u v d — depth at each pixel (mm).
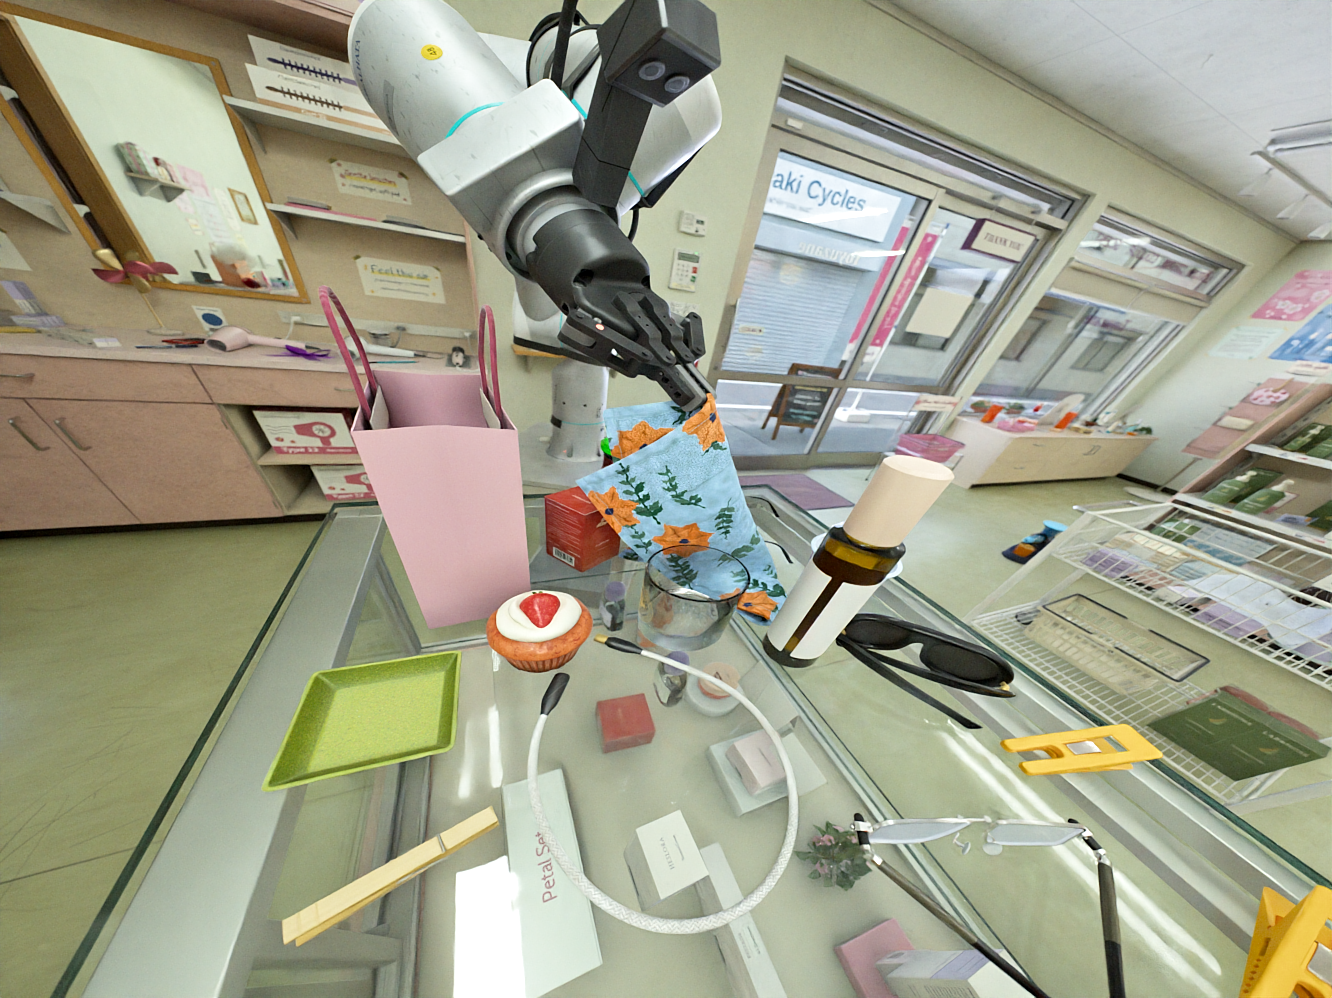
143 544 1482
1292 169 2176
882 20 1497
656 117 316
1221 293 3357
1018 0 1379
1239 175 2320
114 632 1151
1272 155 1951
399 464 237
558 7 1237
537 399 2056
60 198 1165
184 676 1064
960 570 2094
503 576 331
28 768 847
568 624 289
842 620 300
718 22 1366
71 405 1193
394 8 249
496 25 1222
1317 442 1757
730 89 1491
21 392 1140
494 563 318
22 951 638
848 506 2643
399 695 276
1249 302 3417
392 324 1618
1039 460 3312
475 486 268
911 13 1501
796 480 2940
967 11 1455
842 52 1522
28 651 1069
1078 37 1499
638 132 236
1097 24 1429
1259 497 1817
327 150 1271
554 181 251
